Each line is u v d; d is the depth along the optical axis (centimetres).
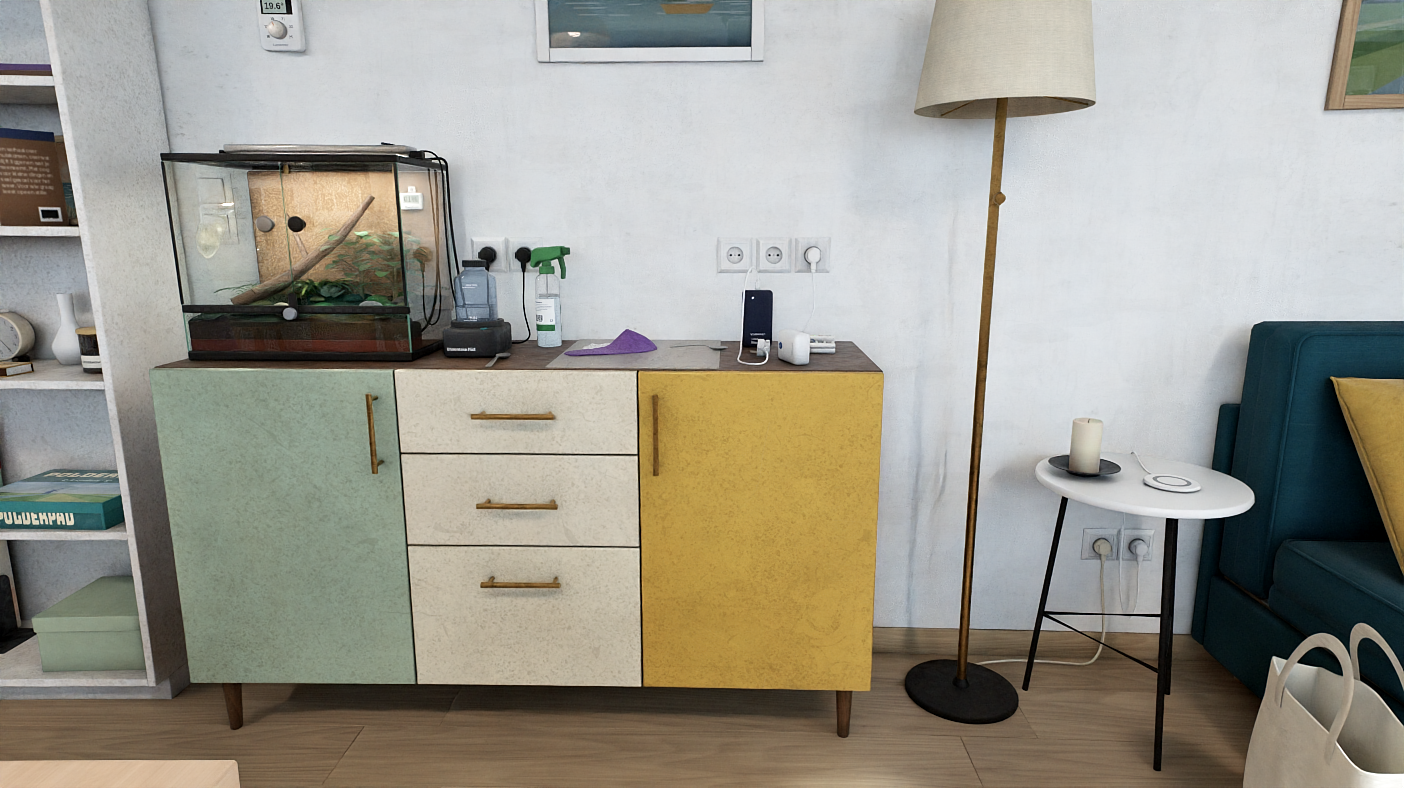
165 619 190.4
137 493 181.0
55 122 189.9
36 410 204.1
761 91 185.6
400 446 161.9
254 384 160.2
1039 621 191.0
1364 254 188.8
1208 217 188.2
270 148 174.1
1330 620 160.3
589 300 196.5
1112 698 193.0
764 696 192.8
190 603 170.1
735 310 195.9
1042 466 183.2
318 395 160.2
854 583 164.6
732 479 161.0
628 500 162.6
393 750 174.1
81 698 194.1
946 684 193.8
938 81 160.1
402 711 187.7
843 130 186.7
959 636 191.5
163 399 161.4
